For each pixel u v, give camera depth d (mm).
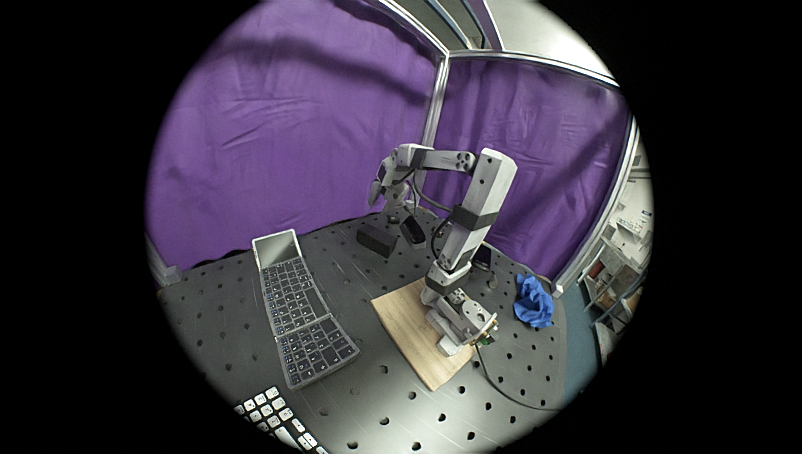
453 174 522
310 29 137
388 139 430
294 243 289
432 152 173
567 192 276
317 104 250
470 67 350
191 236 146
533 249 375
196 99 77
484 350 177
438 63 400
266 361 106
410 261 356
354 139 358
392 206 327
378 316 220
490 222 158
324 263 297
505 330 209
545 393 79
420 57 343
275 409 57
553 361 126
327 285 253
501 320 230
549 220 328
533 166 330
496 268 375
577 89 161
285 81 176
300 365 107
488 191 122
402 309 233
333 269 290
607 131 141
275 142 225
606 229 1189
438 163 167
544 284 324
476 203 134
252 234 260
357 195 448
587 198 232
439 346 174
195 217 144
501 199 148
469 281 323
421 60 351
